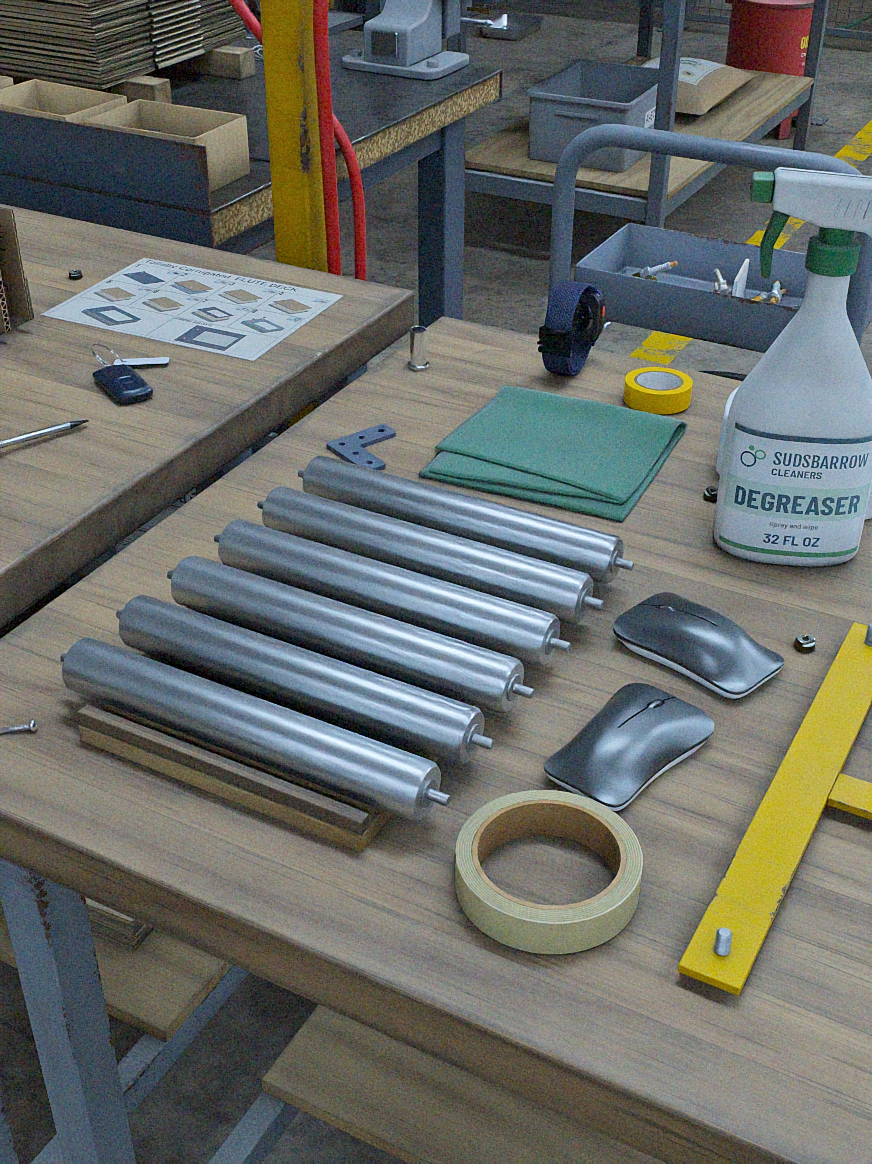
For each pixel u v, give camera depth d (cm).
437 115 201.5
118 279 142.4
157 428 115.2
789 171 89.3
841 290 91.8
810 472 96.9
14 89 179.2
